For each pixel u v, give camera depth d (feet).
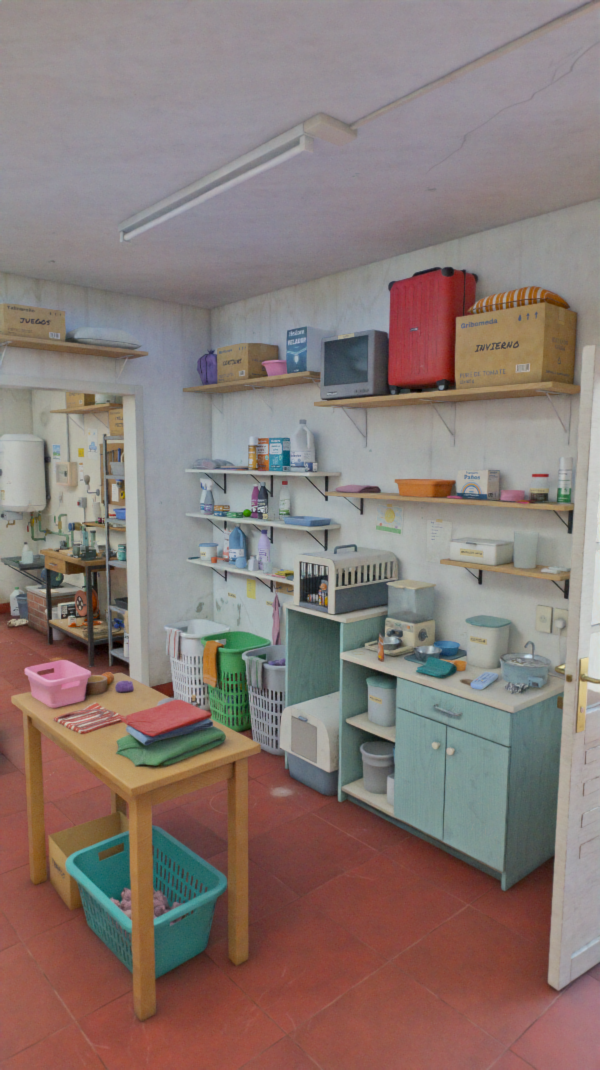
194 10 5.170
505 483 10.172
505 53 5.628
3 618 23.429
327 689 12.660
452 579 11.033
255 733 13.080
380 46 5.606
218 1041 6.496
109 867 8.430
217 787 11.501
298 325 13.344
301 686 12.216
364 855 9.555
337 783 11.223
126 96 6.407
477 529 10.603
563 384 8.640
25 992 7.076
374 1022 6.725
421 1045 6.465
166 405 15.024
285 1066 6.233
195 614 16.055
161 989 7.126
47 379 13.240
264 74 6.025
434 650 10.459
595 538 6.603
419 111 6.649
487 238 10.087
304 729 11.377
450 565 11.042
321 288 12.786
